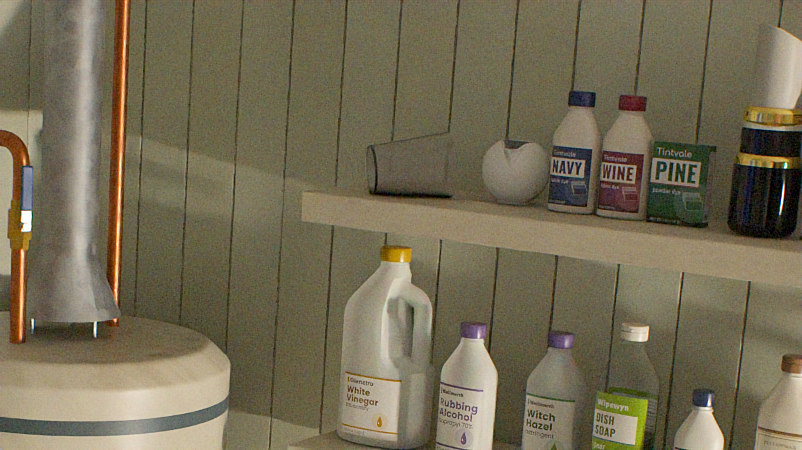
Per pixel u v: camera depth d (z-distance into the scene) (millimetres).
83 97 2342
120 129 2459
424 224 2193
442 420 2300
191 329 2718
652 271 2295
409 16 2430
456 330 2466
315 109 2535
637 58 2262
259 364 2659
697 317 2271
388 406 2347
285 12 2537
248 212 2626
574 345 2372
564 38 2311
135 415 2272
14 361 2259
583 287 2351
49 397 2234
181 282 2716
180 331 2525
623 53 2270
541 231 2108
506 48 2358
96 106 2359
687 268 2016
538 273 2384
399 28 2442
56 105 2344
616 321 2333
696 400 2104
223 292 2674
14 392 2235
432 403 2506
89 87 2344
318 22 2510
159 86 2679
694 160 2108
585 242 2079
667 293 2288
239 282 2655
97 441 2258
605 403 2170
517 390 2429
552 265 2371
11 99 2725
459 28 2391
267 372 2653
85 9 2316
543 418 2248
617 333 2335
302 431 2635
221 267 2669
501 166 2233
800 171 2040
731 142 2211
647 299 2305
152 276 2743
